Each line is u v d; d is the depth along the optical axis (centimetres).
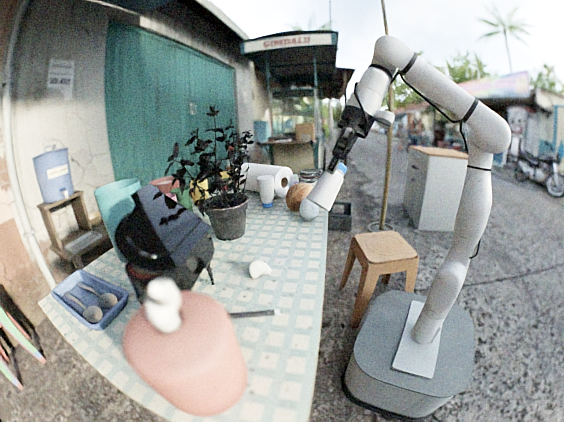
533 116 325.3
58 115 88.6
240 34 272.3
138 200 28.4
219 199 59.2
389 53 36.4
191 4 192.6
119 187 45.9
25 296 56.3
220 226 51.9
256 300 34.2
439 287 48.3
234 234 53.7
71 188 91.7
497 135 30.7
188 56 243.2
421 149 202.0
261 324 29.1
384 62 39.5
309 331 27.6
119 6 105.5
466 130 756.8
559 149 286.4
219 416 14.7
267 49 206.4
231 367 16.0
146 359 12.0
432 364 45.4
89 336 20.5
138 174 188.6
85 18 80.4
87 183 123.6
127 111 165.0
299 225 61.8
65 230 101.7
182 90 243.4
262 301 34.0
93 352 18.0
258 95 521.5
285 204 78.6
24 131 62.2
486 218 38.3
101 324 21.9
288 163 267.1
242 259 46.2
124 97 156.3
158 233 26.0
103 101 128.6
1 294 36.0
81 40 86.9
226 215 50.1
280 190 83.2
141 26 145.1
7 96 39.2
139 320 15.8
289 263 44.5
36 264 72.2
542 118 307.4
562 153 274.6
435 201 178.4
